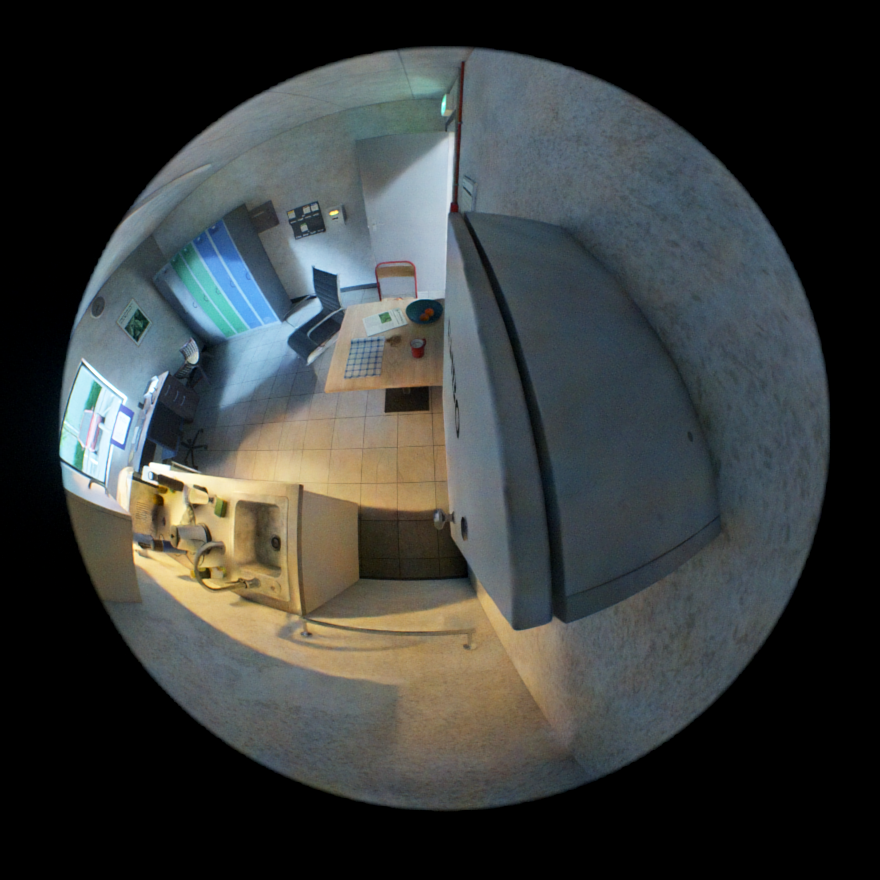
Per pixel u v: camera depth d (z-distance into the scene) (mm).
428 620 742
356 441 1869
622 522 69
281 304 2404
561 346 102
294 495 825
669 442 83
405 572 1479
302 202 1353
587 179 114
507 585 67
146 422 1094
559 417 86
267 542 865
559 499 74
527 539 69
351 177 1248
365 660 416
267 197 1102
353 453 1828
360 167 1067
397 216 1672
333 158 968
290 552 729
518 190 267
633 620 114
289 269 2137
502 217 187
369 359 1289
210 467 1688
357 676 330
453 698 269
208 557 646
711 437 80
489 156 323
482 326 106
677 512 69
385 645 522
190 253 943
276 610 607
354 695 249
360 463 1797
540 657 266
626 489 74
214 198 685
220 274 1443
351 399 2027
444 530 1613
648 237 90
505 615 66
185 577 478
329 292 1535
